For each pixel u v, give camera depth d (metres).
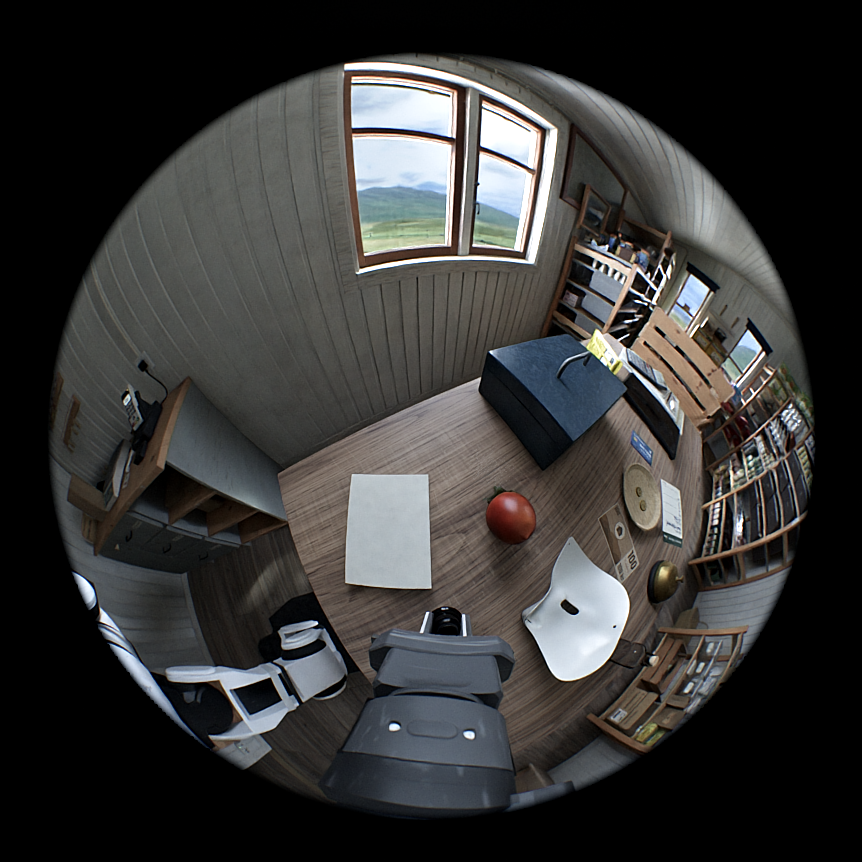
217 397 0.567
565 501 0.259
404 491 0.261
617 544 0.211
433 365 1.241
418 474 0.285
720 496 0.607
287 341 0.646
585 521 0.240
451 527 0.247
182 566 0.489
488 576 0.212
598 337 0.416
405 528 0.236
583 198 0.438
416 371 1.207
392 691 0.058
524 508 0.196
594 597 0.158
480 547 0.233
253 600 0.670
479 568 0.218
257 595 0.696
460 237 0.662
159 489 0.336
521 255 0.868
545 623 0.155
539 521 0.247
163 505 0.333
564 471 0.285
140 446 0.198
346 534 0.228
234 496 0.536
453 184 0.416
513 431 0.319
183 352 0.338
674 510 0.218
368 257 0.599
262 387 0.705
